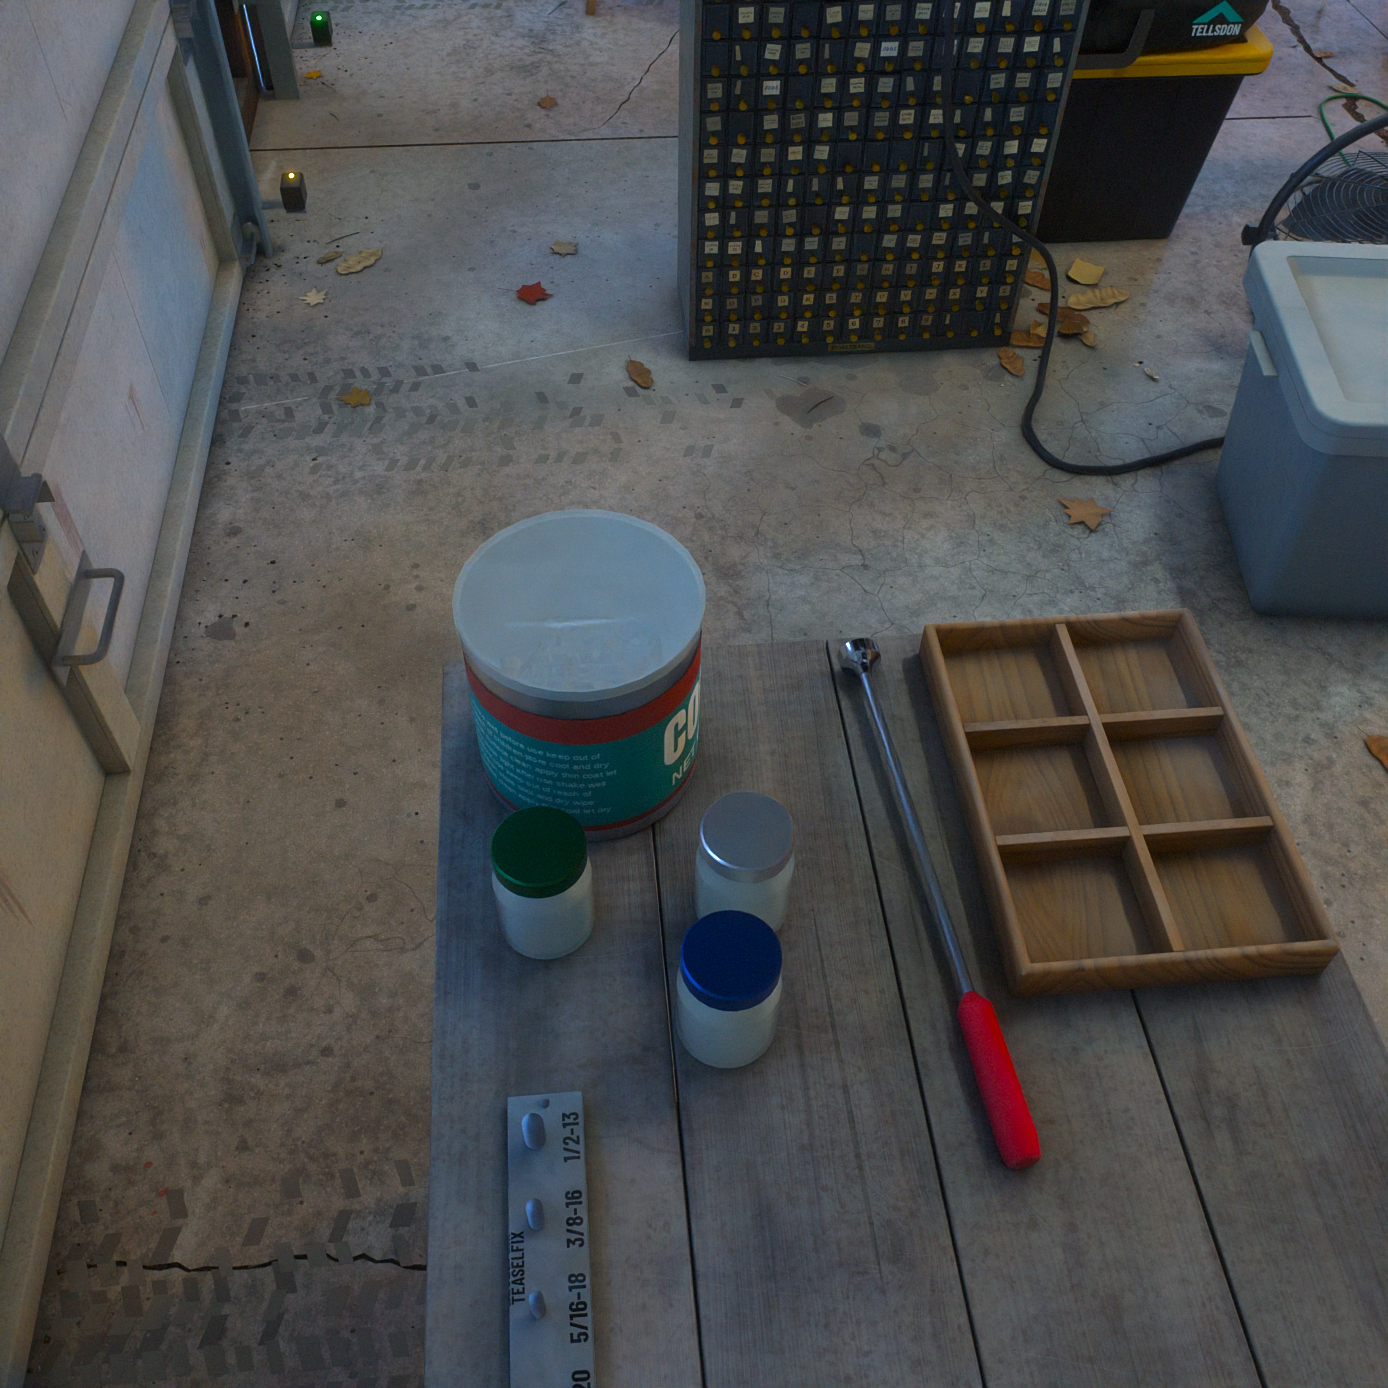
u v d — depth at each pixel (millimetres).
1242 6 2491
